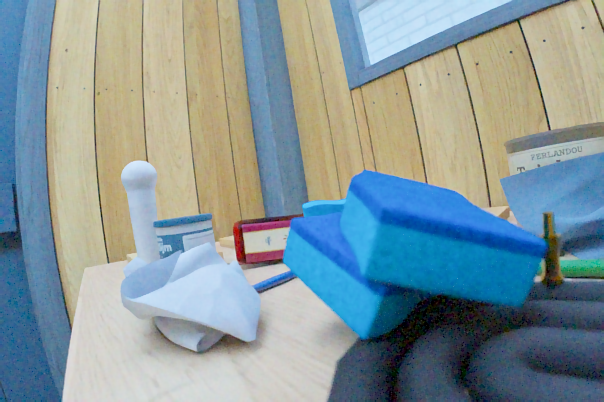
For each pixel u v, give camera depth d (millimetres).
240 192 760
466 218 89
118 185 565
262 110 773
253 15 775
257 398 98
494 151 417
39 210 448
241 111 796
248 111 812
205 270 173
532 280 79
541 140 209
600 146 180
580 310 75
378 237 86
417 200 105
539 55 342
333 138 699
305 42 743
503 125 401
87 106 536
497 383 60
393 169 575
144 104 622
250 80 810
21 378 392
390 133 573
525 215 193
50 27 480
